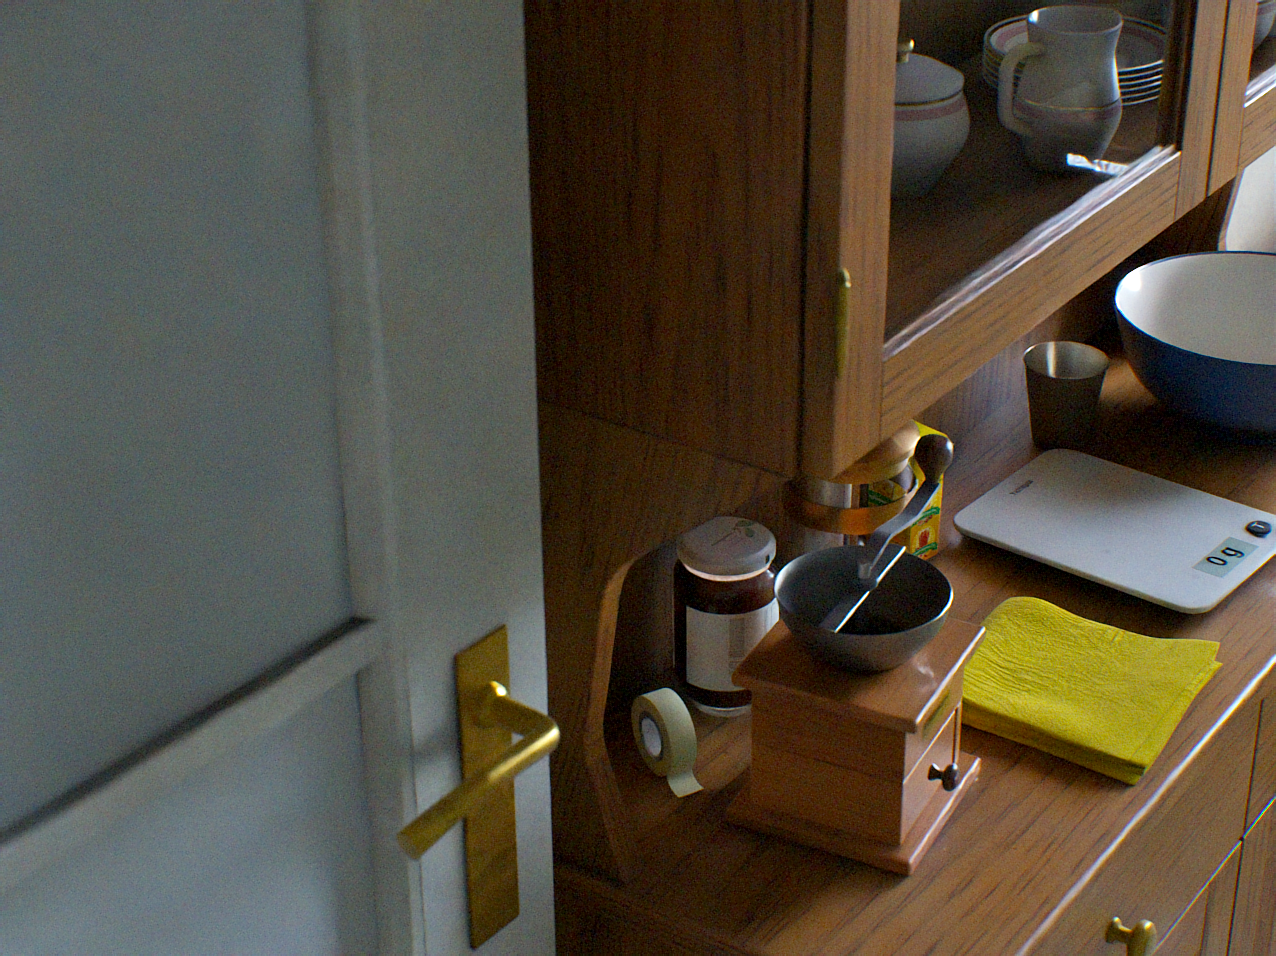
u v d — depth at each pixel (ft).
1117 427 6.515
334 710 3.855
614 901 4.722
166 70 3.166
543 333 4.255
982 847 4.832
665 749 4.985
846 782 4.763
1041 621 5.527
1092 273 4.731
